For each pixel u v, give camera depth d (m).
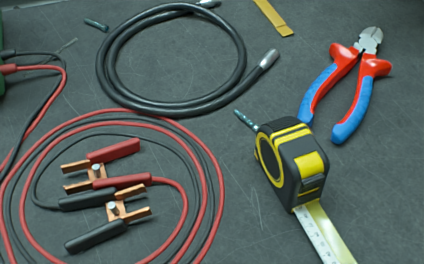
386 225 0.428
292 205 0.422
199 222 0.430
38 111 0.511
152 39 0.584
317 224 0.422
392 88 0.529
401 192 0.449
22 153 0.482
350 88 0.530
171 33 0.590
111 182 0.438
